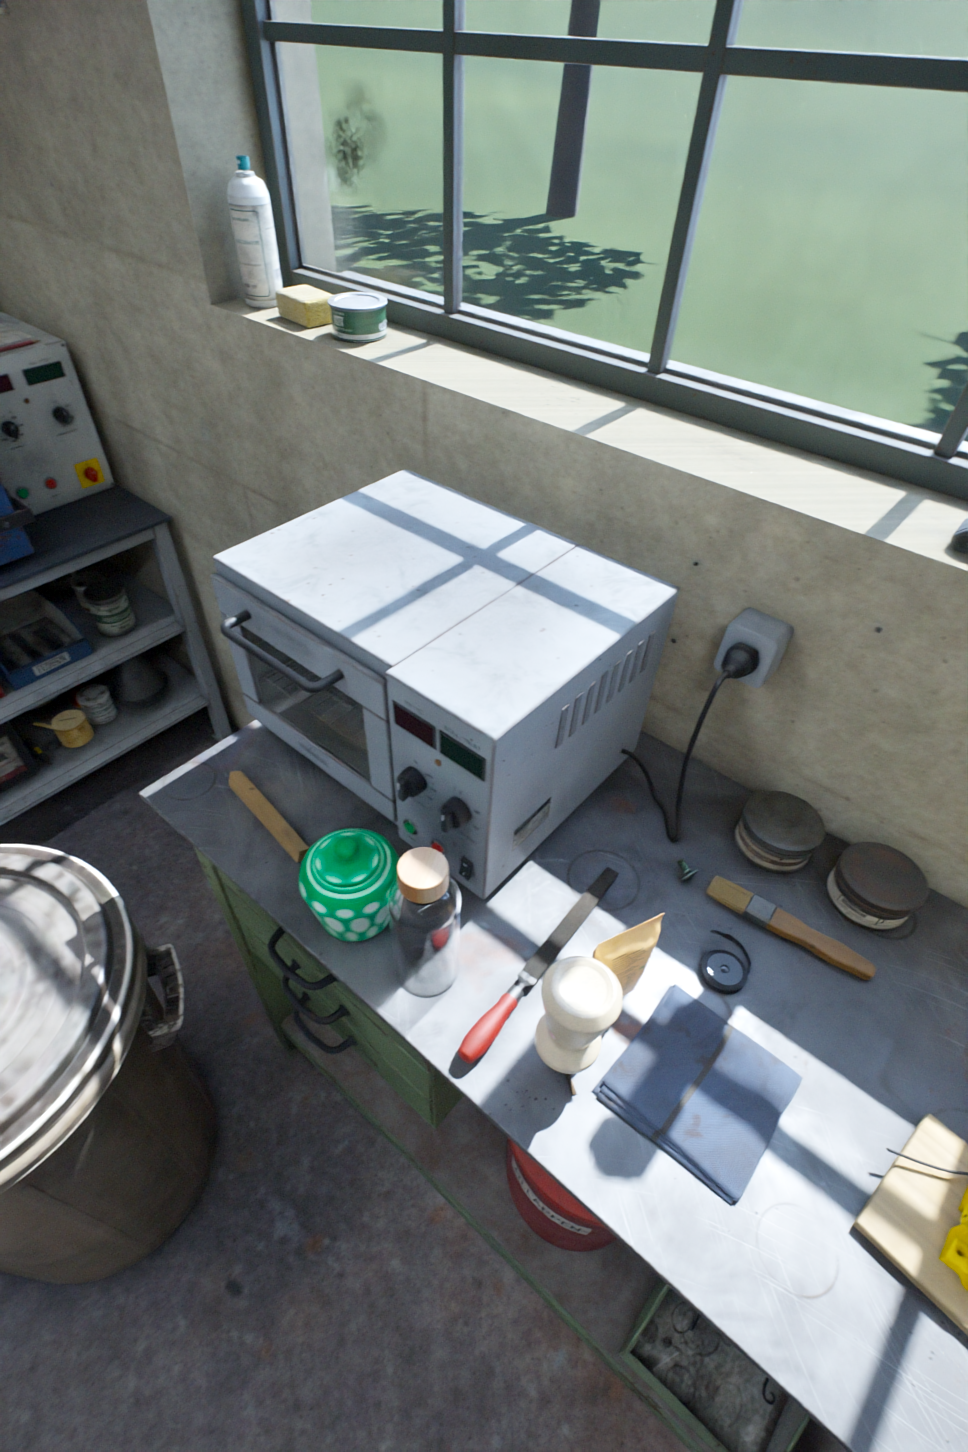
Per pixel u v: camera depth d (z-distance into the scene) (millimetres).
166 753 2293
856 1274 641
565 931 861
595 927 877
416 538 925
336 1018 1022
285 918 875
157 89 1079
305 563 877
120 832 2072
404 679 731
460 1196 1315
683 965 845
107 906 1063
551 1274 1238
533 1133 714
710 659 979
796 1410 1077
